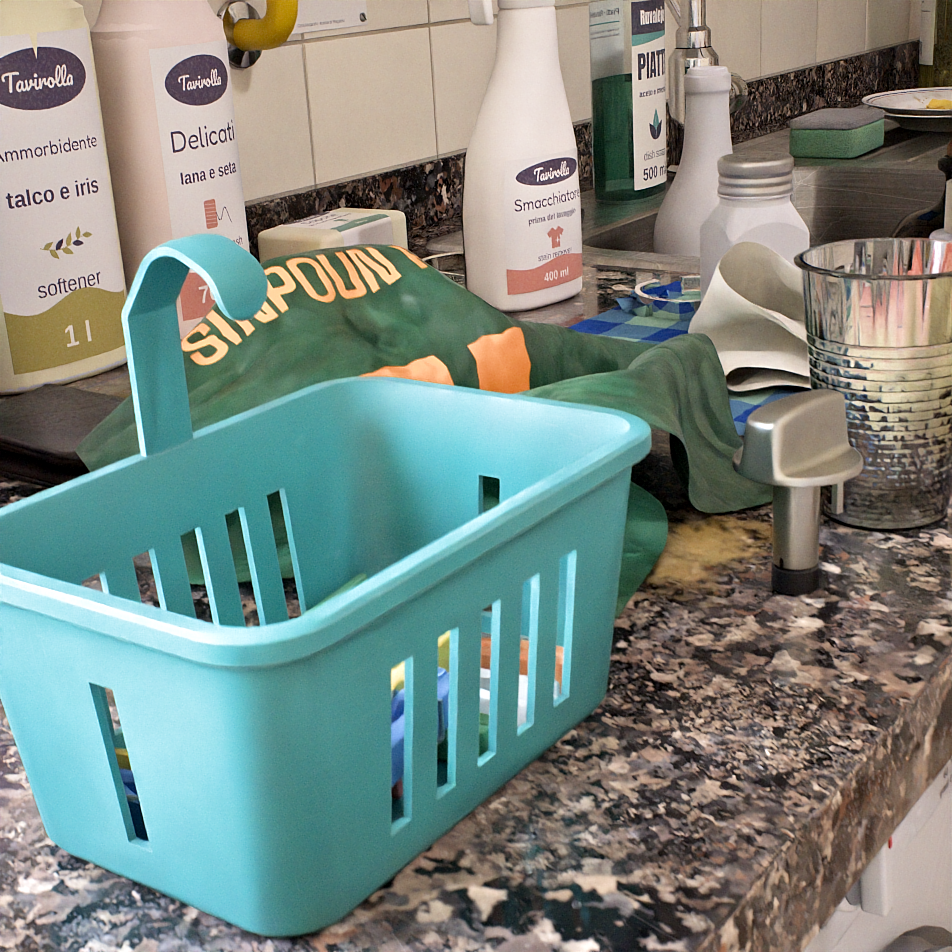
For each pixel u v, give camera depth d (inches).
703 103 43.52
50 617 13.22
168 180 33.80
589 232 44.46
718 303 29.31
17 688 14.35
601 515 16.14
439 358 23.98
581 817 15.33
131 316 15.94
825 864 15.67
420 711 14.05
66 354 31.72
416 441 18.65
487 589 14.53
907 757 17.40
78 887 14.69
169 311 16.35
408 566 13.16
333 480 18.86
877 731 16.62
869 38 75.19
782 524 19.75
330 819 13.26
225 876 13.56
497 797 15.78
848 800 15.95
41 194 30.59
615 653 18.74
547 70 34.98
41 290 31.01
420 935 13.68
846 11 72.43
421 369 23.70
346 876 13.68
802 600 19.90
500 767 15.63
